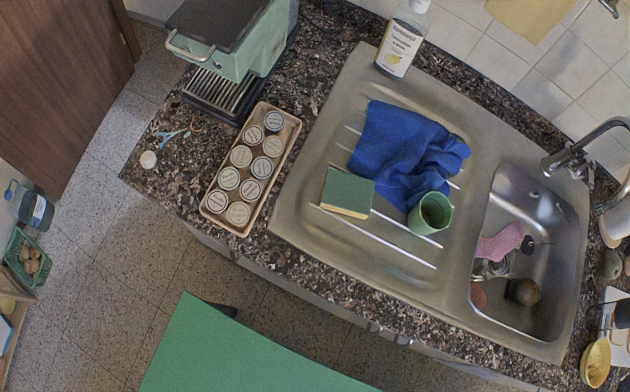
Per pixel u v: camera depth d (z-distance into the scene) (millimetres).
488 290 825
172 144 683
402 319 629
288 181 685
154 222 1500
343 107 765
